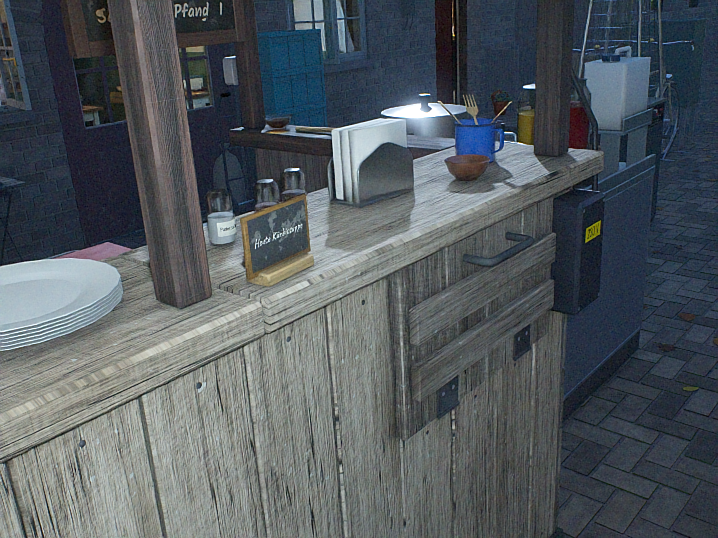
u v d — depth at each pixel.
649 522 2.284
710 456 2.576
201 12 1.840
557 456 1.758
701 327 3.545
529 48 9.120
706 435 2.697
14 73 4.463
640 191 3.006
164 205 0.792
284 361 0.969
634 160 3.037
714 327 3.534
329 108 7.027
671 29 7.090
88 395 0.693
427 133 1.967
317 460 1.061
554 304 1.520
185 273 0.828
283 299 0.870
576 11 10.564
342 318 1.041
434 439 1.305
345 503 1.129
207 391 0.873
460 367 1.238
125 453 0.802
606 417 2.856
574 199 1.454
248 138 2.041
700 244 4.663
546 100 1.459
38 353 0.748
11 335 0.735
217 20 1.881
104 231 5.490
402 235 1.051
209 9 1.857
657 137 4.914
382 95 7.602
